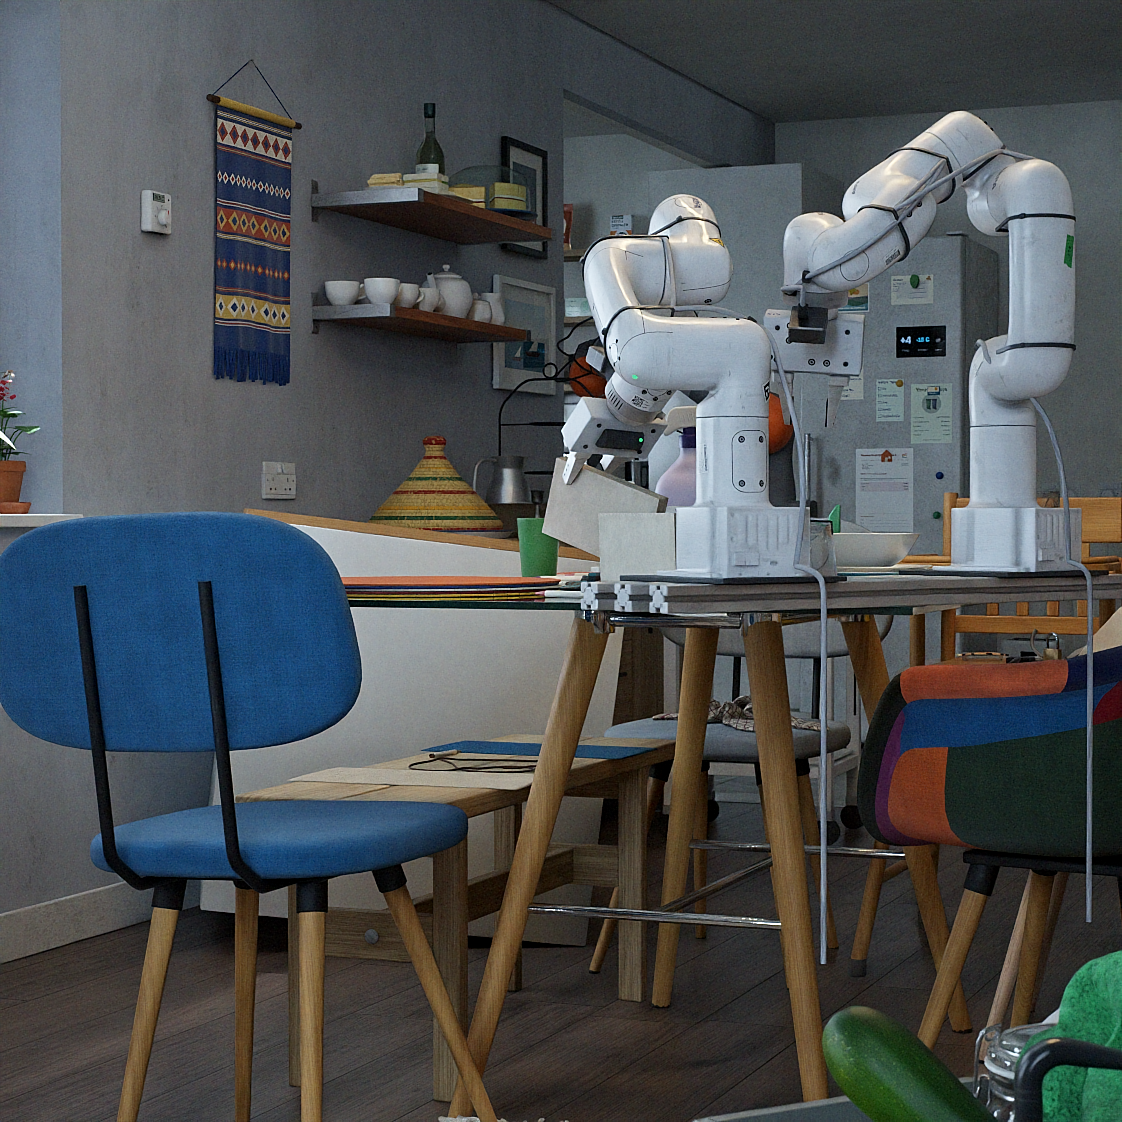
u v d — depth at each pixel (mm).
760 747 3179
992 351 2737
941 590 2641
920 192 2655
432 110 5998
